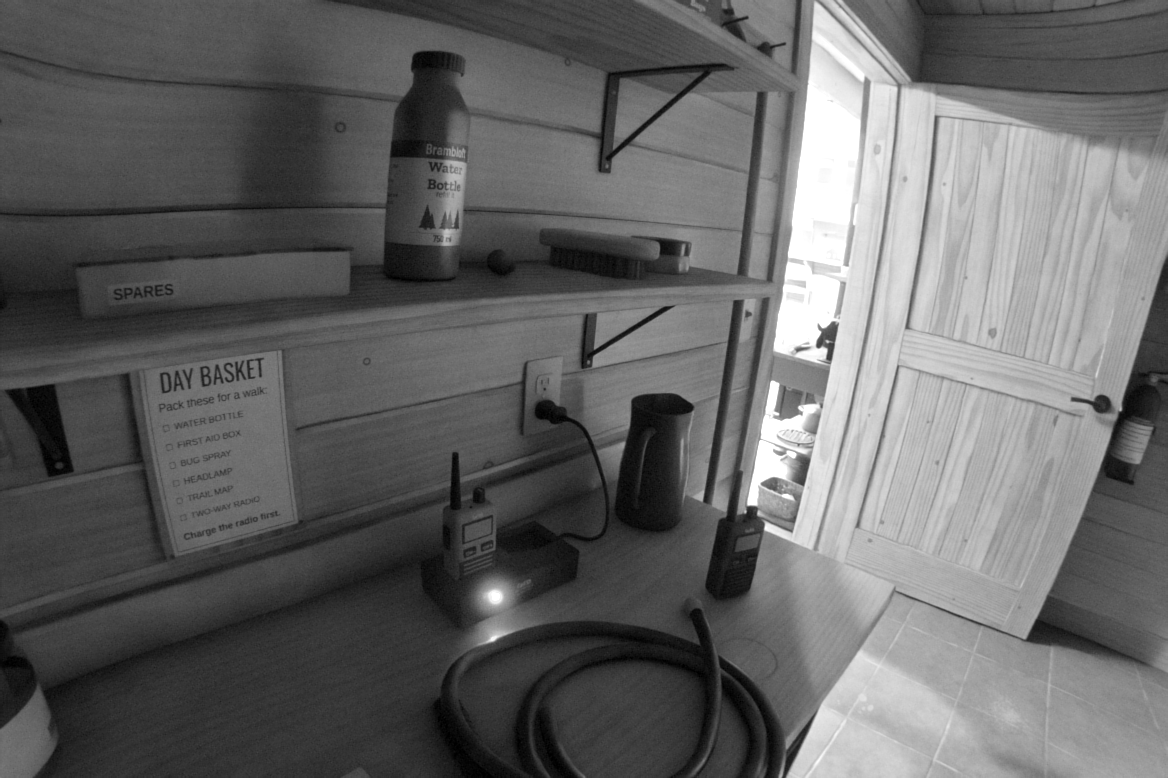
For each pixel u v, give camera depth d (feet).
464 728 1.416
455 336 2.361
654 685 1.857
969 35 5.846
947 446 6.395
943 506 6.503
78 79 1.142
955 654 5.738
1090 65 5.023
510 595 2.157
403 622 2.025
